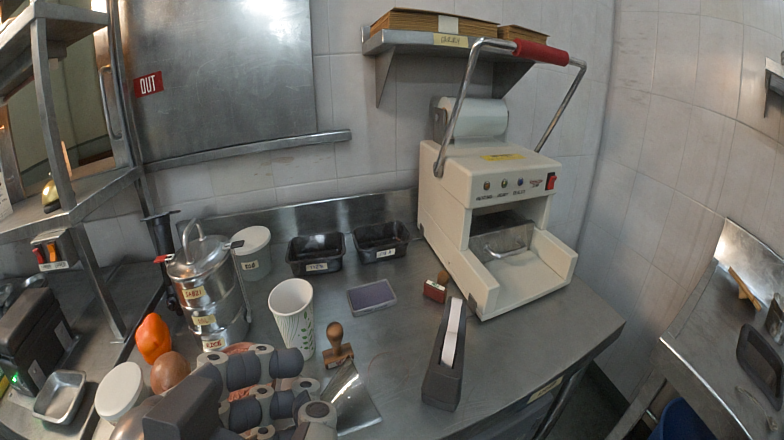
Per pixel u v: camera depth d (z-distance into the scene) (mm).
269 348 184
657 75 674
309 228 761
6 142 342
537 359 395
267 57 579
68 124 1346
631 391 844
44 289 304
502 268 588
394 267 650
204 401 70
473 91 782
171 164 589
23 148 857
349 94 697
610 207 1004
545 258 586
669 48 592
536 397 365
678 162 639
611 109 935
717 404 184
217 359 146
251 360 165
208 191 679
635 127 824
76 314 432
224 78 566
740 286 303
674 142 647
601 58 865
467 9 686
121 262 627
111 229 615
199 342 402
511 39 510
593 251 1122
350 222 788
